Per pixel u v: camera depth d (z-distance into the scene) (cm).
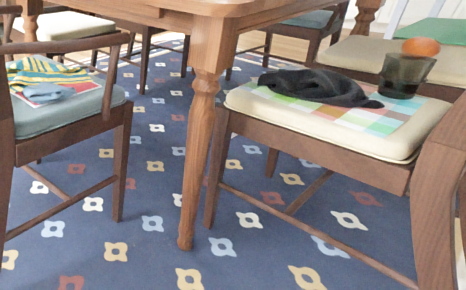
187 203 107.9
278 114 99.1
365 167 88.3
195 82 97.0
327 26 206.5
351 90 102.3
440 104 105.8
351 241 122.2
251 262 111.3
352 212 134.1
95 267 107.2
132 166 152.5
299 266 111.5
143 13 96.4
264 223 125.9
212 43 89.7
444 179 81.2
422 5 350.3
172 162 156.2
